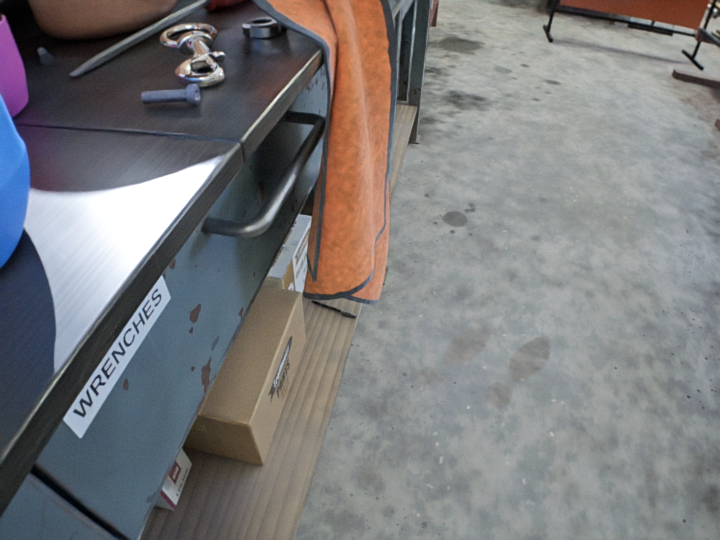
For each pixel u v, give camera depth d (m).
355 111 0.316
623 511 0.893
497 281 1.394
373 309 1.312
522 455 0.996
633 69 2.888
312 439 0.850
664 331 1.248
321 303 1.090
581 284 1.386
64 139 0.192
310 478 0.797
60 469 0.171
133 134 0.193
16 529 0.139
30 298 0.123
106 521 0.207
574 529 0.873
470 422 1.058
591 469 0.966
